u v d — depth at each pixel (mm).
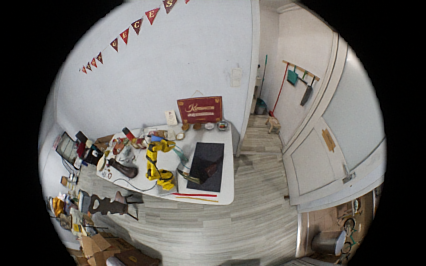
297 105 1052
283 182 1254
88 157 1151
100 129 1043
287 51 754
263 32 736
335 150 418
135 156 814
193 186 633
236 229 1007
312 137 759
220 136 846
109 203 609
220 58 478
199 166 708
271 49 1019
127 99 706
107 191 1312
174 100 790
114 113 825
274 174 1343
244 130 1056
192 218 1125
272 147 1602
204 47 409
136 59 394
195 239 964
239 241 910
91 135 1165
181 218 1126
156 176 463
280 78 1297
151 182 665
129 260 415
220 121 894
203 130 901
